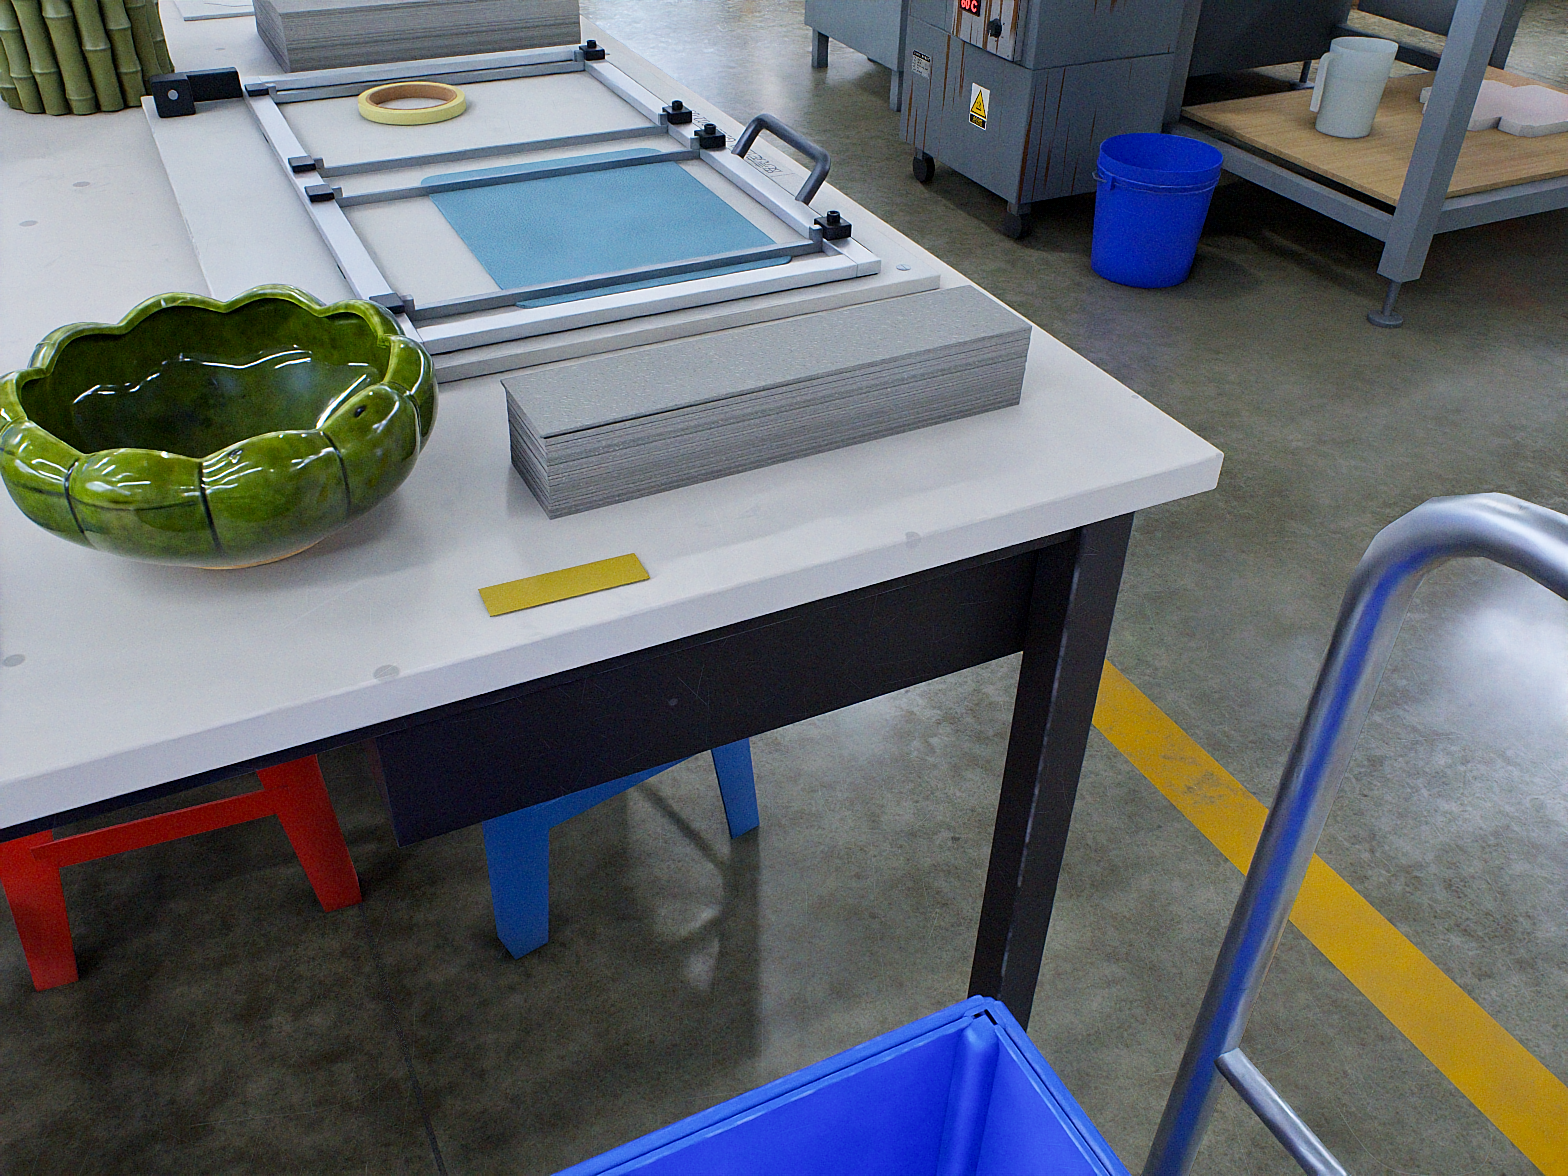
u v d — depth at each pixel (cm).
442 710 67.9
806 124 380.1
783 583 68.5
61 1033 135.4
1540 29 488.8
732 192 108.8
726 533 70.8
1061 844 99.9
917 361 77.3
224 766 63.9
